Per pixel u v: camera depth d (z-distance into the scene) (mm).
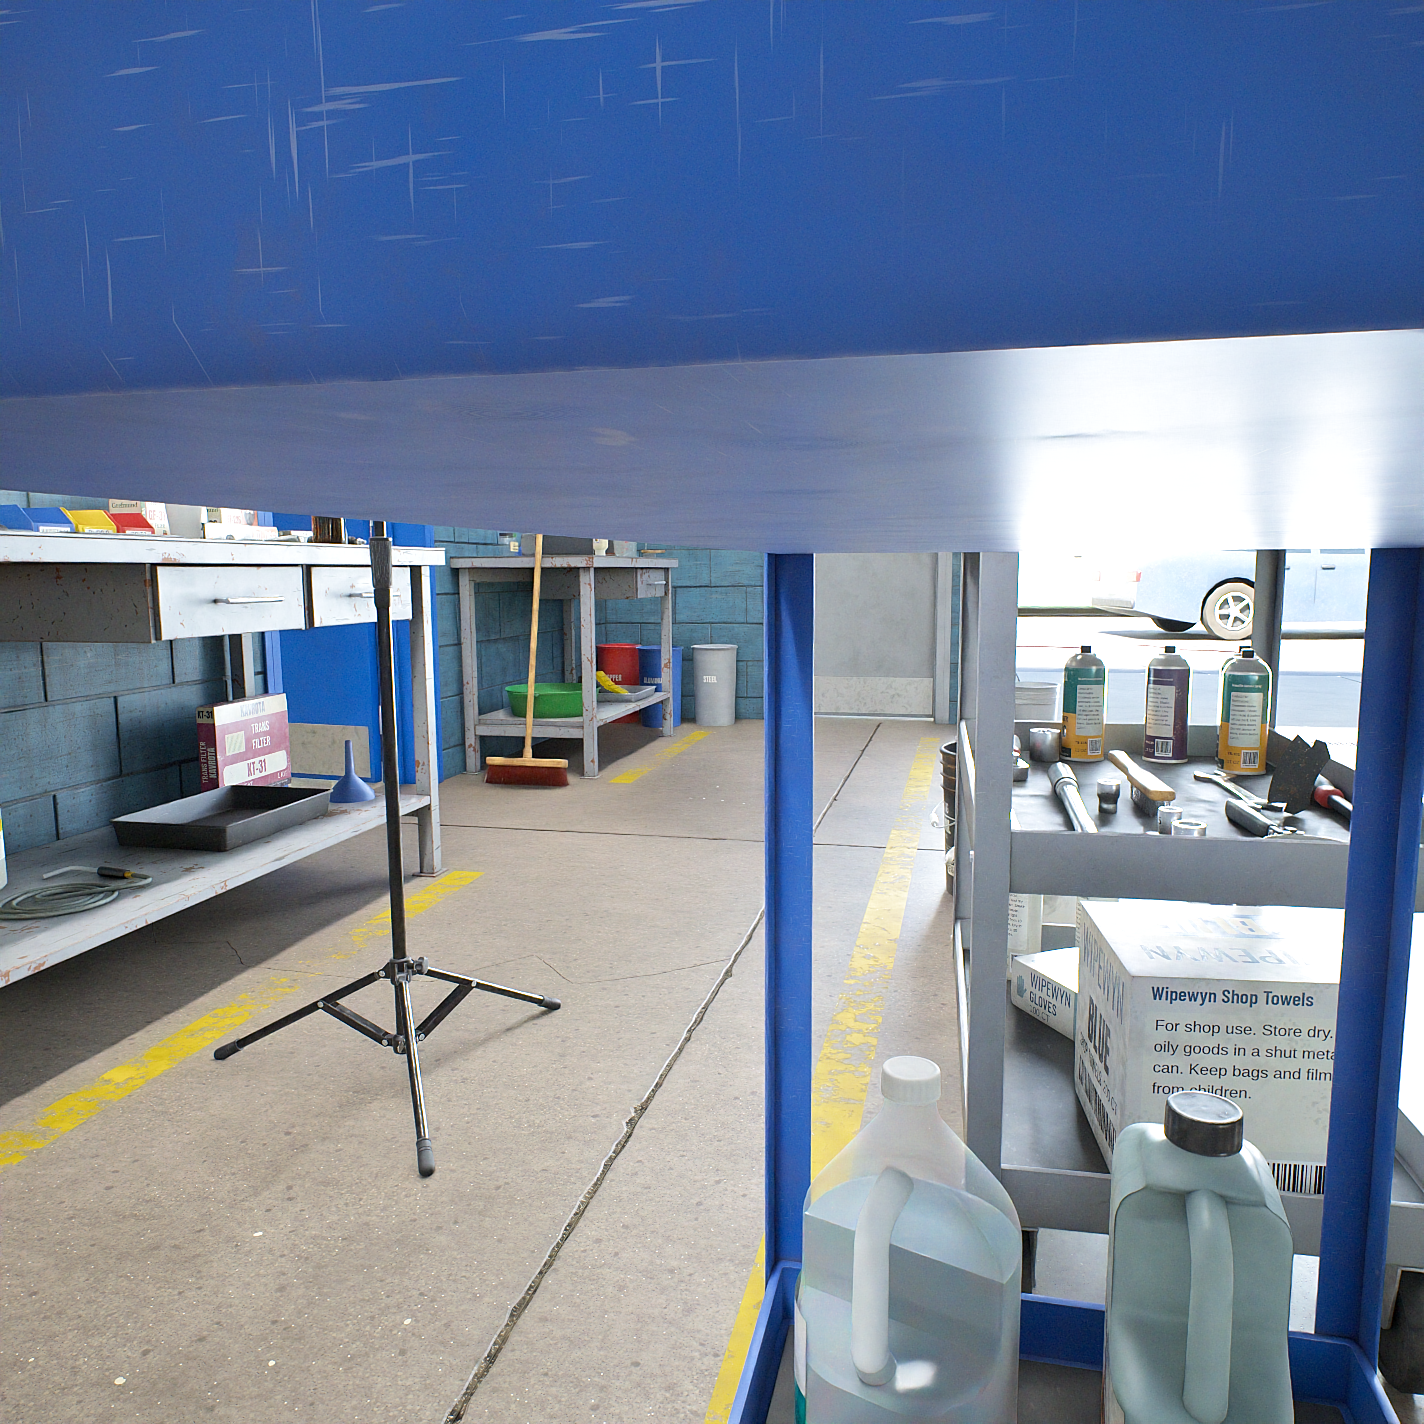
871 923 2541
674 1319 1200
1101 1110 1212
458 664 4421
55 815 2492
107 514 2389
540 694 4431
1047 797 1437
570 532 373
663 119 67
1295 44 59
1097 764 1677
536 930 2506
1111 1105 1166
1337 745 5050
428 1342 1166
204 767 2790
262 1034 1828
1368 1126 826
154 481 159
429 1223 1380
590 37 67
